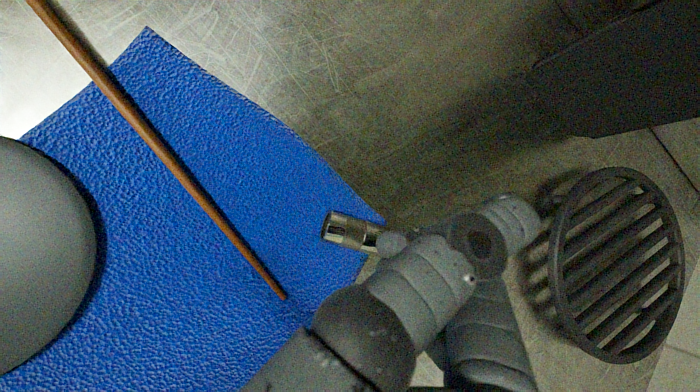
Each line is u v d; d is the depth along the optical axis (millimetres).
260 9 158
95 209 130
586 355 222
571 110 212
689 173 268
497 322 55
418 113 186
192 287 141
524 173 212
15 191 116
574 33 236
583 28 231
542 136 219
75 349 125
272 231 154
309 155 161
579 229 226
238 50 154
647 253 251
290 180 157
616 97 185
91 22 134
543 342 209
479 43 205
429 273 50
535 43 222
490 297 62
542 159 218
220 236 146
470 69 201
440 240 55
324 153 165
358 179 171
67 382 124
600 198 214
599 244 232
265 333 149
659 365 253
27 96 125
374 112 177
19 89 125
